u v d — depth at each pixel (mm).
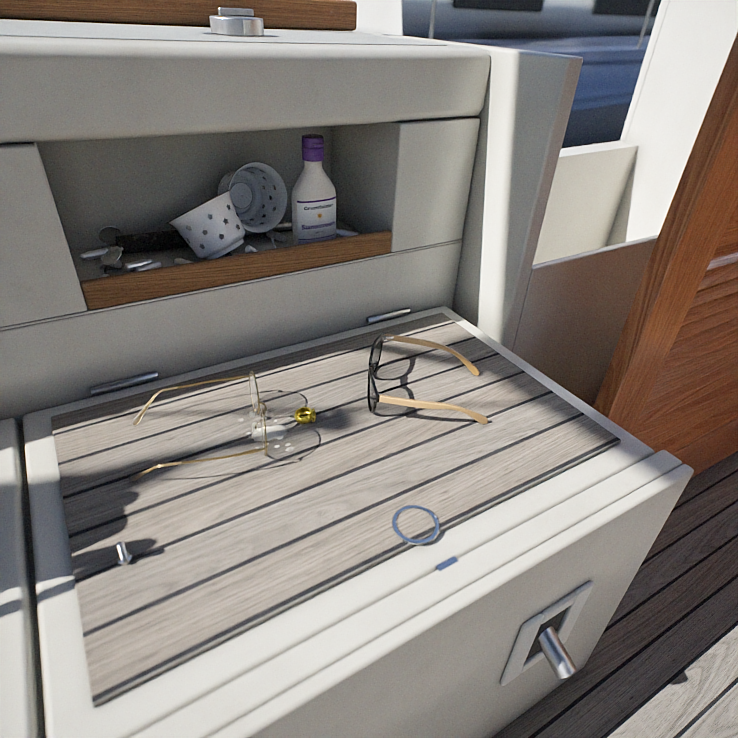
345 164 838
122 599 430
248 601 433
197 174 779
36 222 534
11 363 592
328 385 683
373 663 401
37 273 558
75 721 363
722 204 629
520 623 544
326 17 915
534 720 776
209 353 717
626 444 622
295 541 482
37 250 547
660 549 1036
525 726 769
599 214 1636
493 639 525
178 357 695
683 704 805
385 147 730
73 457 558
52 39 480
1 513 503
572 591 583
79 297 592
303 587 445
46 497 520
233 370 701
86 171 705
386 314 839
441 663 482
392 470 562
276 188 800
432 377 708
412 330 810
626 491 553
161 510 505
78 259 721
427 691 502
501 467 573
